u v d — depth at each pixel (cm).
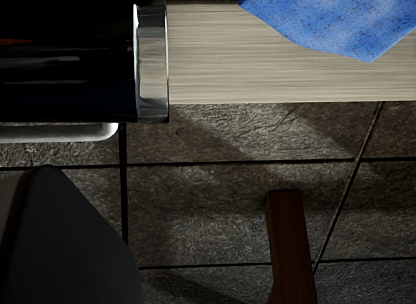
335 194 179.6
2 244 7.8
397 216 190.4
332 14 45.8
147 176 167.5
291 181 173.5
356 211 186.8
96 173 165.1
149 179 168.6
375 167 171.3
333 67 54.2
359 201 183.0
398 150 166.5
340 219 189.5
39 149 156.4
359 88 56.4
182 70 53.3
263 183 173.3
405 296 231.0
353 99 57.4
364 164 170.0
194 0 48.3
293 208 173.7
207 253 199.0
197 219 184.4
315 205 183.0
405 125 159.1
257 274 211.3
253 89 55.6
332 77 55.1
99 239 9.2
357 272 214.9
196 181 170.7
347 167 170.5
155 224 184.9
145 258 198.7
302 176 172.1
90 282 8.8
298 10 45.3
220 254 200.0
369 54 49.0
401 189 179.9
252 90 55.7
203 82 54.5
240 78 54.5
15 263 7.7
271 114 152.6
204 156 162.9
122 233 189.1
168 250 196.1
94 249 9.1
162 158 162.4
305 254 168.1
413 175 175.3
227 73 53.9
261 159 165.4
